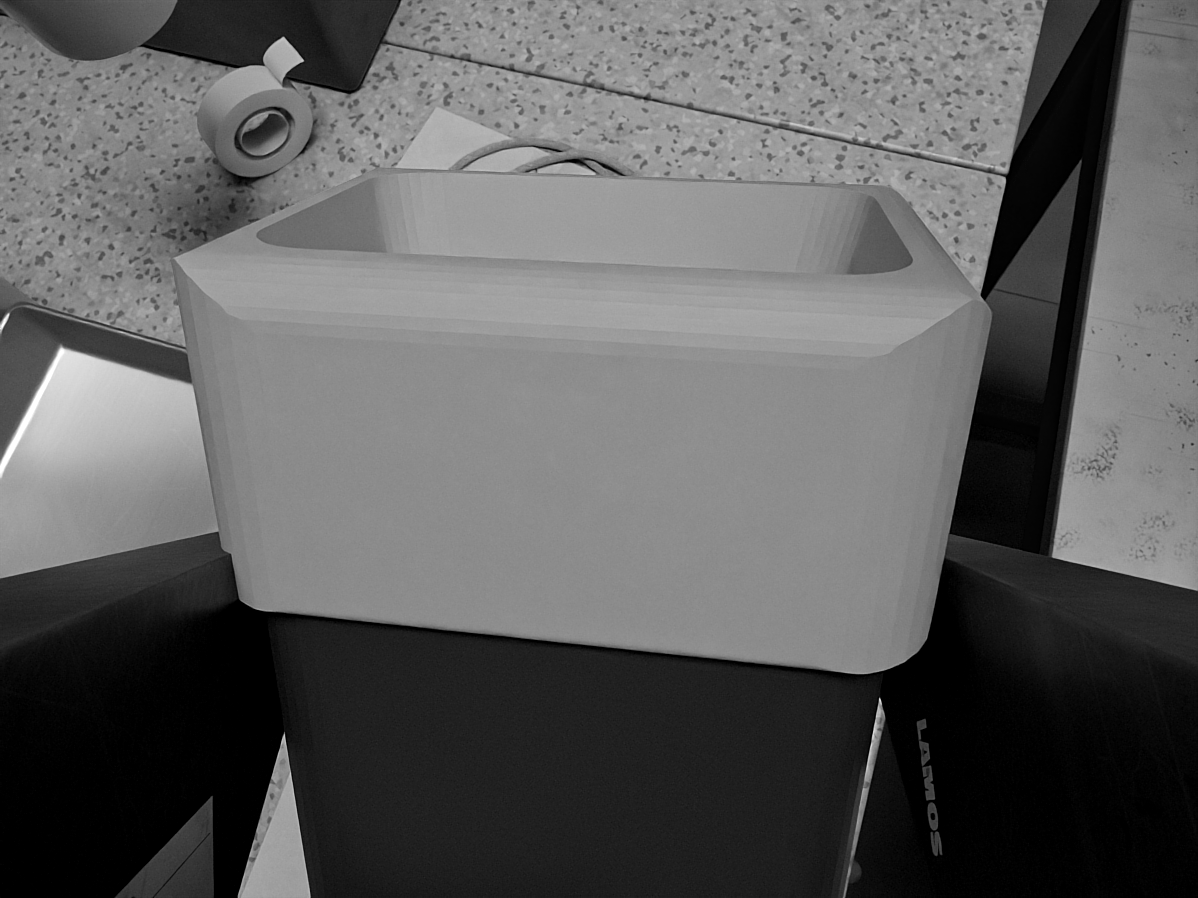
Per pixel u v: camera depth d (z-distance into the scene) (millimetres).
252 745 110
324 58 510
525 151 513
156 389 480
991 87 502
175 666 89
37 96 555
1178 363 481
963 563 99
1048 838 79
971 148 491
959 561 100
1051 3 1586
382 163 520
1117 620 73
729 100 513
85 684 73
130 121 543
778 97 511
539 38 537
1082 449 472
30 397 482
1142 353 484
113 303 506
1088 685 73
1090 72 632
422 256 90
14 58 566
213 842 98
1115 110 531
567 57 531
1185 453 467
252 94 474
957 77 505
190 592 92
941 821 103
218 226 516
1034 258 1444
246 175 512
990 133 493
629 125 514
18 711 64
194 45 539
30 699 66
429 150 519
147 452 469
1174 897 62
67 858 71
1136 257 501
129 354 476
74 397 482
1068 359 502
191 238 515
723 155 503
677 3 536
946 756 102
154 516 458
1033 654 82
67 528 460
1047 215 1465
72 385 485
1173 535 455
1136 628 70
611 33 534
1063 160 716
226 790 102
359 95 535
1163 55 538
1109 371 483
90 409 479
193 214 520
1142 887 66
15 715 64
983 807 92
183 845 90
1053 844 78
